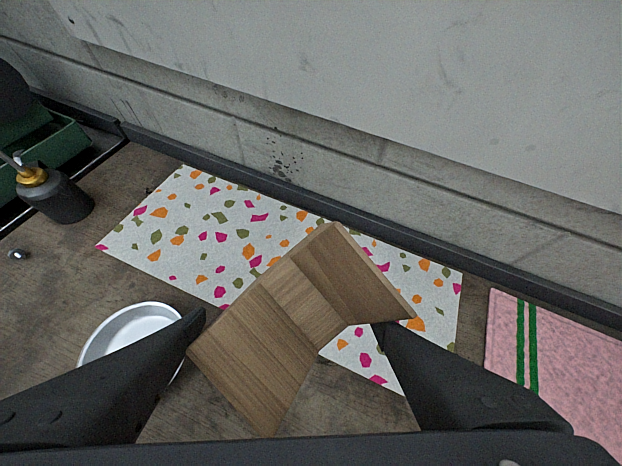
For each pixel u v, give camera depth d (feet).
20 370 1.237
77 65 1.734
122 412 0.246
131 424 0.260
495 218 1.344
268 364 0.436
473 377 0.288
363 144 1.308
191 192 1.879
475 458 0.175
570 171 0.955
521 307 1.584
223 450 0.171
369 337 1.423
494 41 0.756
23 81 1.579
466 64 0.826
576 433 1.252
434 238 1.634
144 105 1.780
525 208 1.227
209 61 1.206
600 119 0.800
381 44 0.876
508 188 1.180
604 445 1.235
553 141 0.899
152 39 1.237
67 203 1.576
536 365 1.409
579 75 0.741
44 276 1.485
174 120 1.779
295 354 0.478
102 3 1.190
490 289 1.637
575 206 1.121
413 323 1.484
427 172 1.288
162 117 1.806
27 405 0.222
